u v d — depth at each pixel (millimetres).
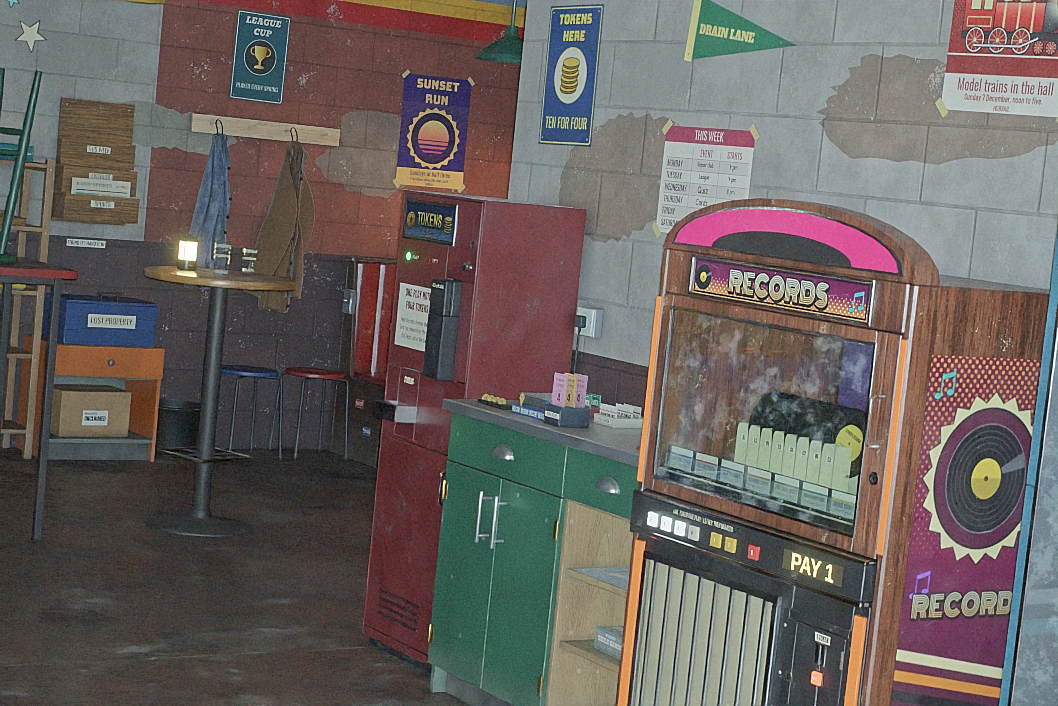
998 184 5102
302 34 10687
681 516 4990
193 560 7865
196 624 6846
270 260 10577
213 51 10426
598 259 6498
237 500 9261
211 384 8483
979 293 4503
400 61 11026
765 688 4737
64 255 10134
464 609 6108
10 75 9867
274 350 10837
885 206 5432
